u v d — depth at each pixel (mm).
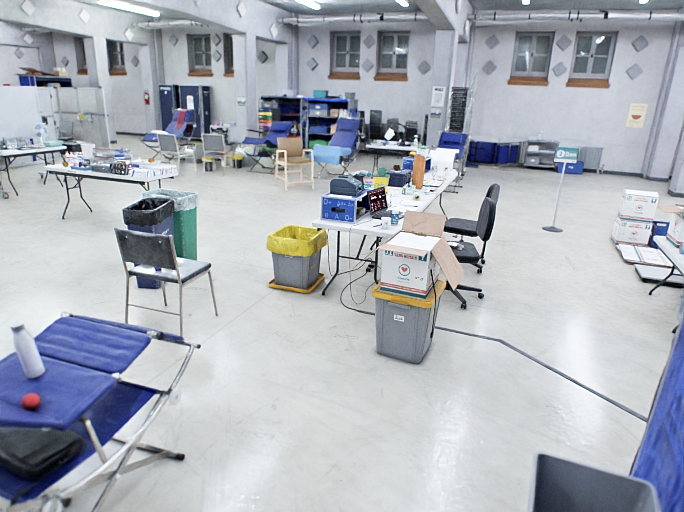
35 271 4636
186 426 2583
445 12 9051
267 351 3370
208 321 3772
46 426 1605
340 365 3231
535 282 4842
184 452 2395
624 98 12089
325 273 4875
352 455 2423
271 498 2143
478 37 12910
